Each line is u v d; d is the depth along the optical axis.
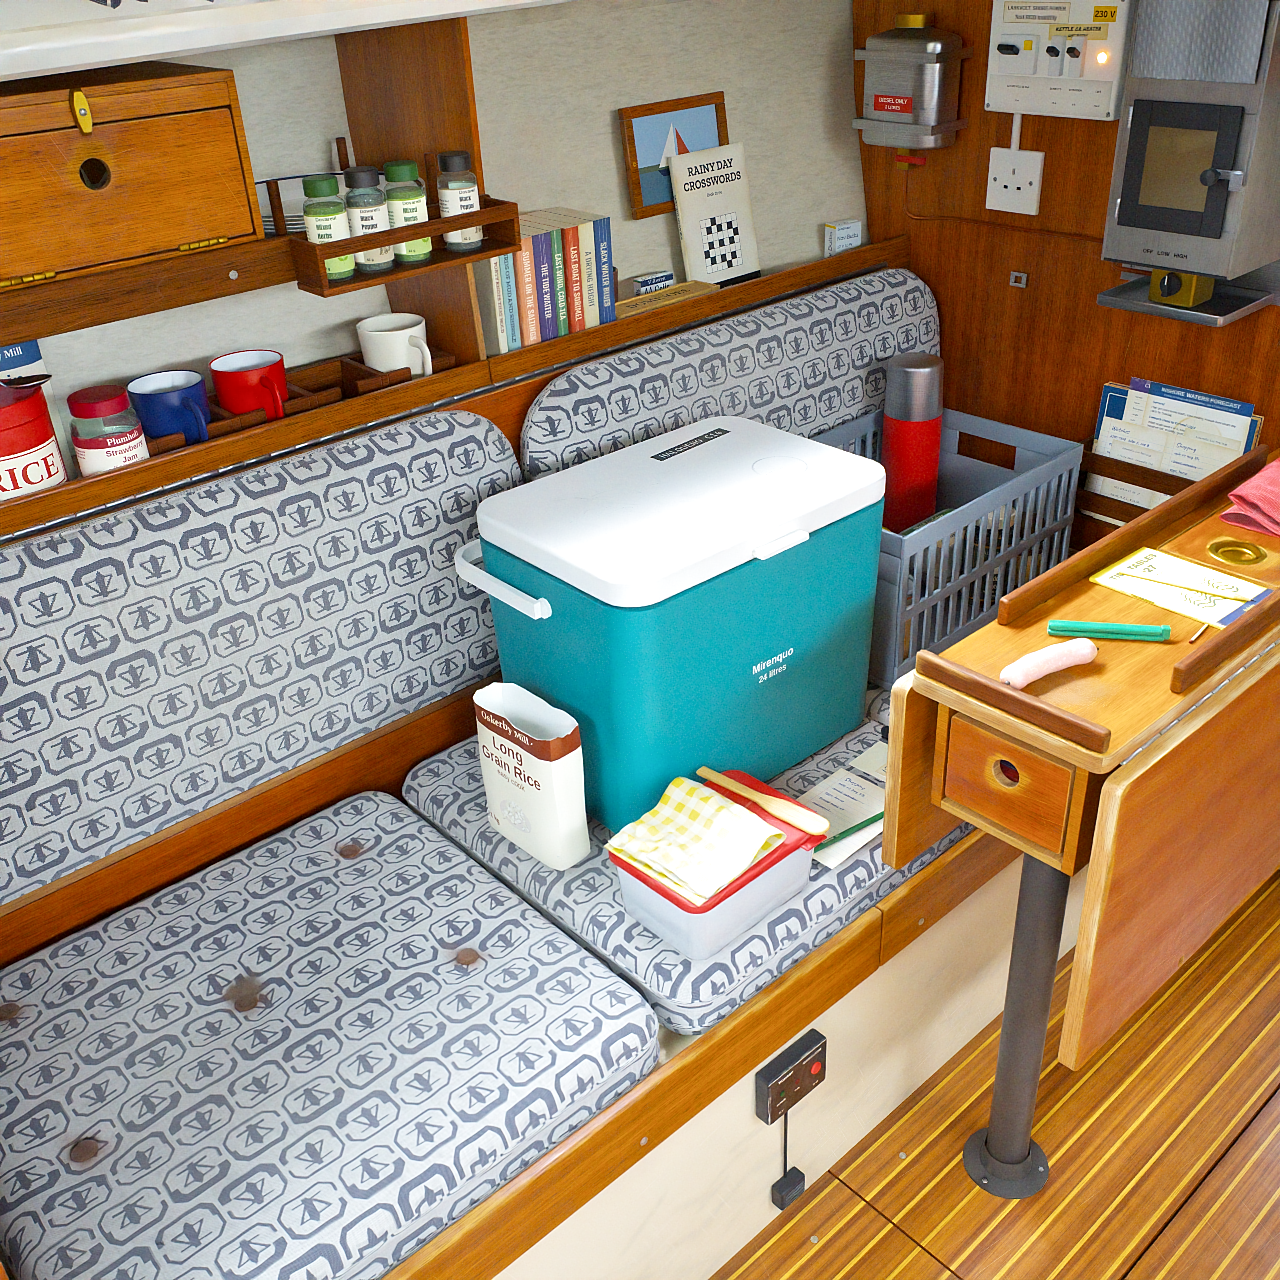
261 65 1.497
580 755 1.309
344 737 1.468
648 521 1.320
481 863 1.445
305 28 1.178
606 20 1.749
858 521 1.396
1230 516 1.418
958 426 1.880
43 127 1.118
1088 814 1.115
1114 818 1.055
